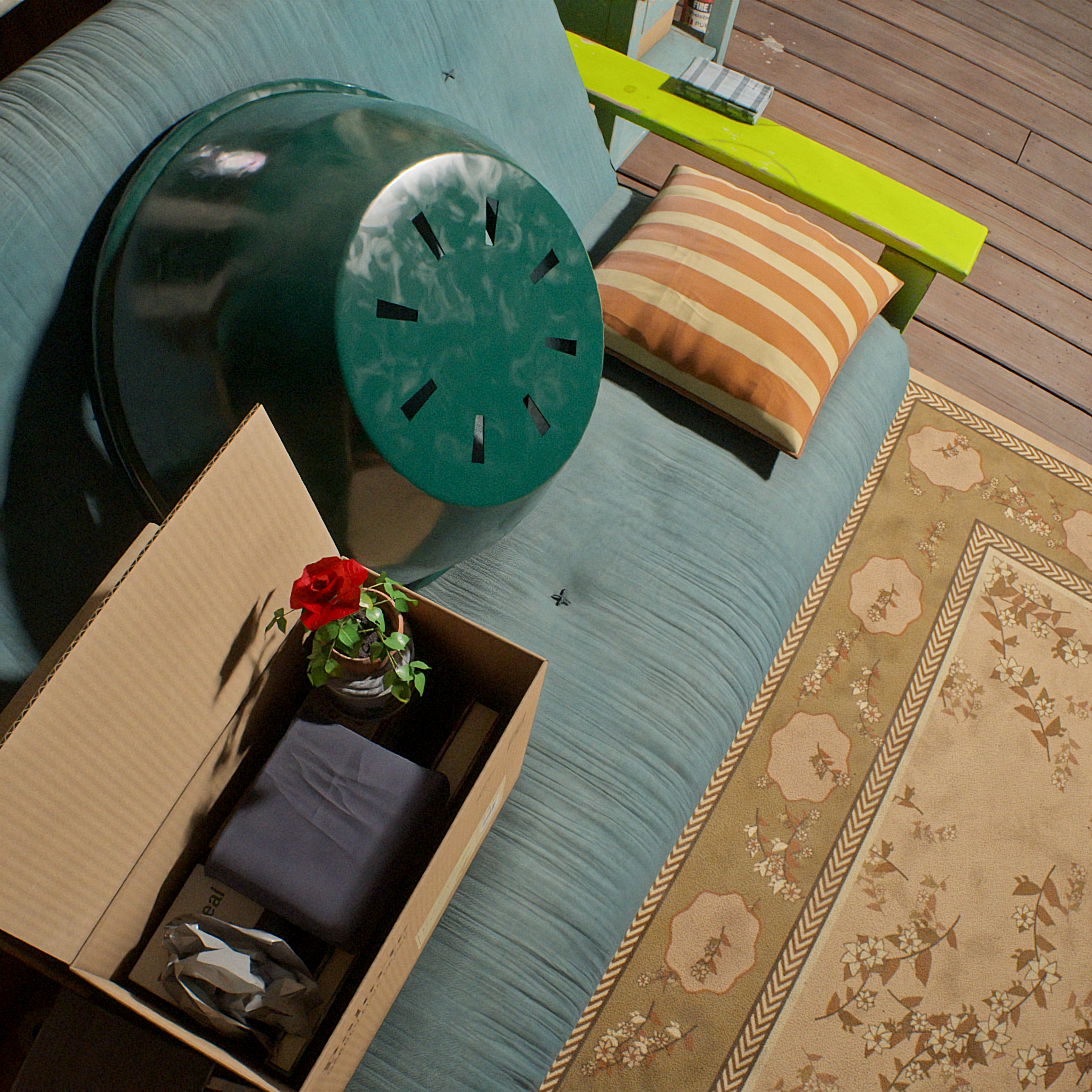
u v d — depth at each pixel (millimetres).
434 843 831
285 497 707
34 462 844
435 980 949
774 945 1394
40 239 799
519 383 903
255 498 679
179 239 800
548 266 1077
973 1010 1373
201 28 875
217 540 659
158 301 803
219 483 644
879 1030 1353
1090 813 1513
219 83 894
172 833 719
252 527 686
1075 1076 1338
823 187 1335
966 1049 1348
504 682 847
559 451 943
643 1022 1336
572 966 990
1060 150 2201
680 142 1369
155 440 838
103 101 821
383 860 741
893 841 1471
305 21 949
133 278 815
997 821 1497
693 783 1101
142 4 861
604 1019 1333
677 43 1973
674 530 1173
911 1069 1332
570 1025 1003
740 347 1196
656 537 1168
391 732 894
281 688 800
